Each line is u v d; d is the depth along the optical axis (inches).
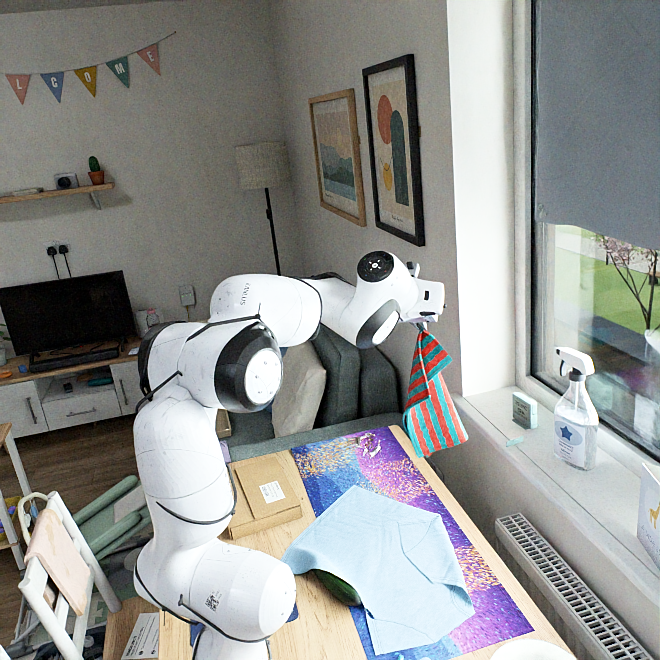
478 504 70.61
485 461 66.22
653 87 42.01
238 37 138.51
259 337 29.81
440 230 66.29
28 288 136.88
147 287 150.87
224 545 34.09
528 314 65.14
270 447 83.19
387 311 42.52
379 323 42.36
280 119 146.43
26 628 87.06
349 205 100.02
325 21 94.98
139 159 141.24
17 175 135.87
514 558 54.21
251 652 33.67
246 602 30.97
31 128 133.69
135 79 135.87
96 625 86.13
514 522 56.19
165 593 32.75
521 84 57.49
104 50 132.59
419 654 43.19
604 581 47.72
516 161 60.90
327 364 90.50
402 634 44.87
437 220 66.58
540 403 65.34
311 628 46.50
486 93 58.61
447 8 55.20
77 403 138.03
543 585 49.60
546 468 54.19
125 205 143.60
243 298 31.91
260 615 30.80
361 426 85.87
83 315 141.10
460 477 74.73
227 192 148.61
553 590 48.31
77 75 132.42
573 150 52.72
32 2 119.08
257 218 152.45
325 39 96.95
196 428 29.22
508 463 60.67
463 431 56.84
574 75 50.61
